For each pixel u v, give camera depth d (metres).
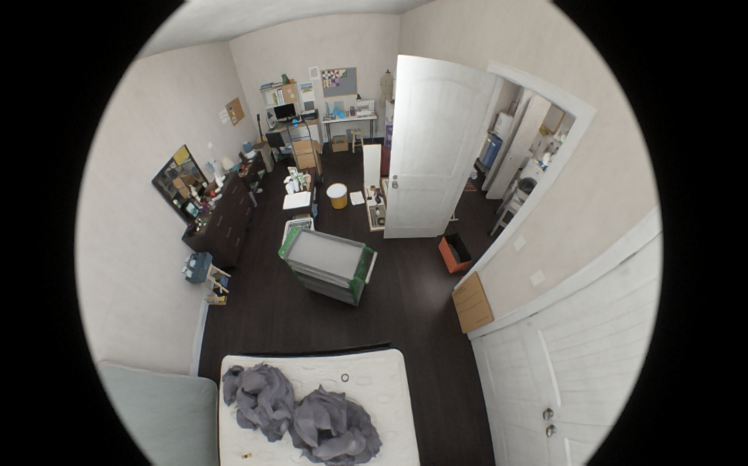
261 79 2.748
